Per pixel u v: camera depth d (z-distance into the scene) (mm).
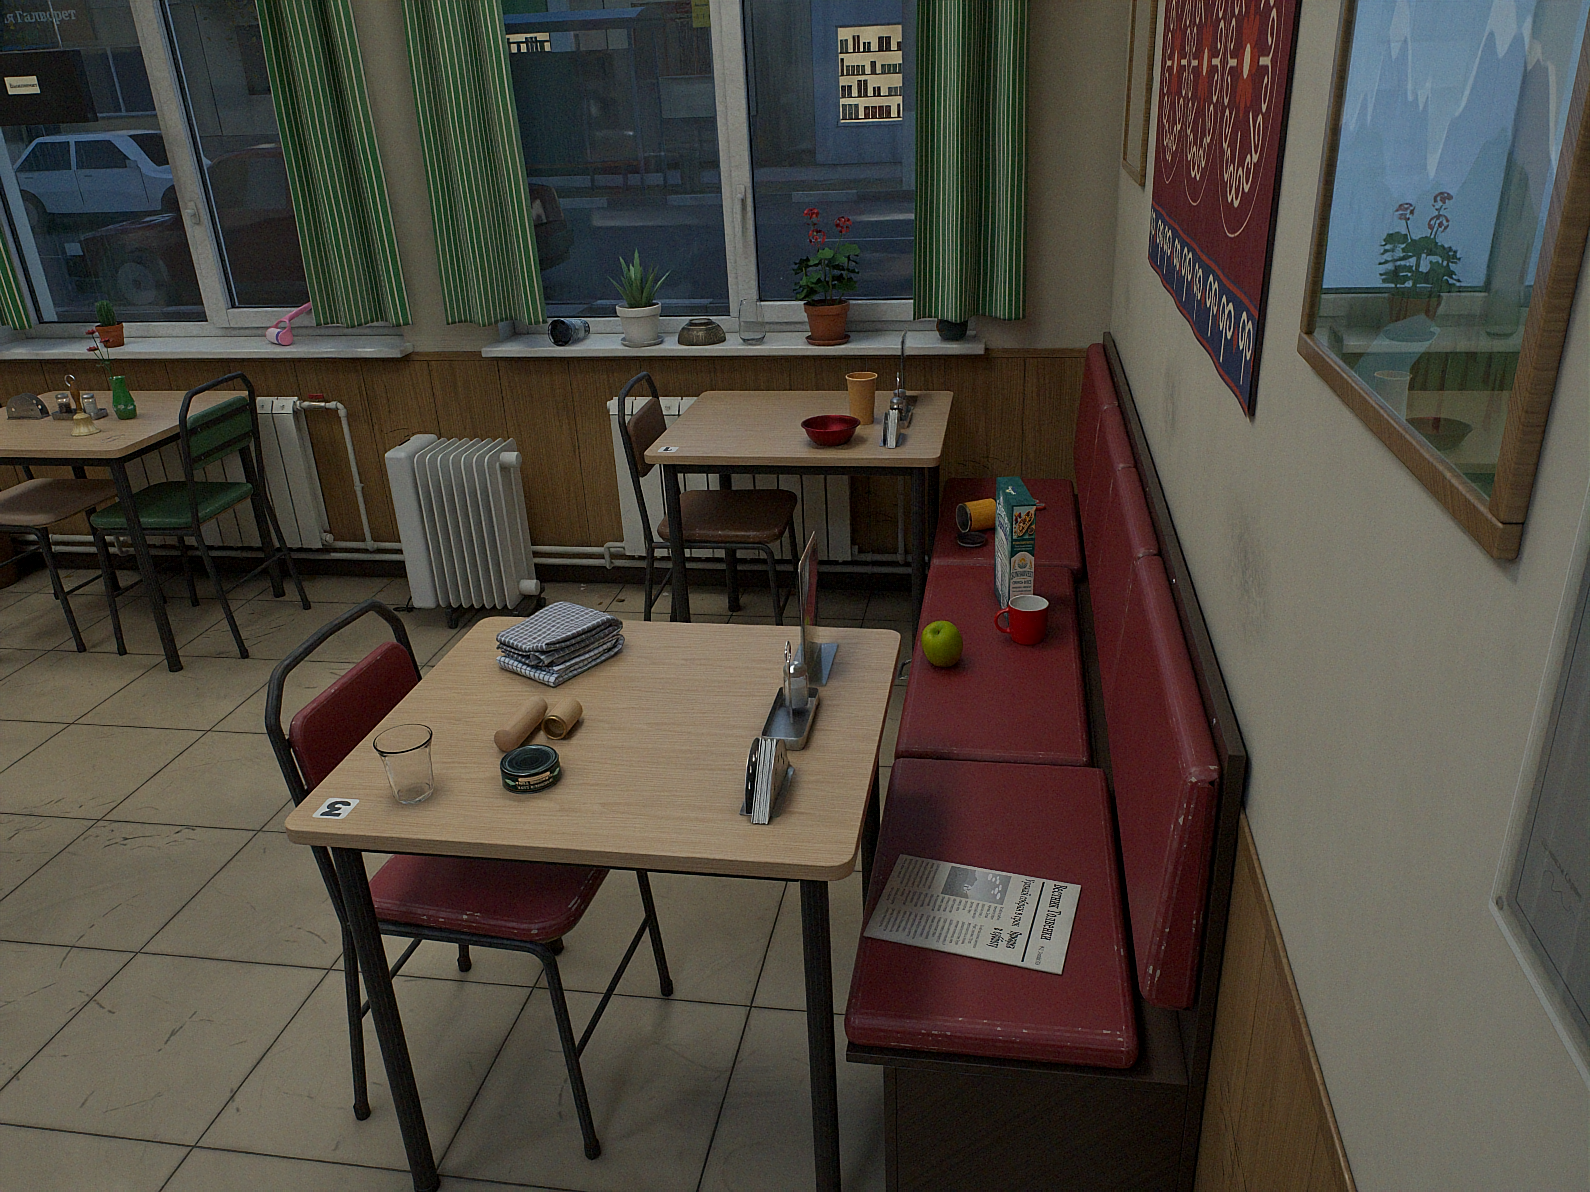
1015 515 2640
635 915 2592
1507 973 668
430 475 3779
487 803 1664
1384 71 924
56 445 3524
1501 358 680
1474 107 732
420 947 2525
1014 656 2613
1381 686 907
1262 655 1333
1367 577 951
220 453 3771
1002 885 1878
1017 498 2667
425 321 4032
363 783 1725
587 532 4253
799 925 2539
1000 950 1741
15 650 3996
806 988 1649
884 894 1870
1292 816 1174
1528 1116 637
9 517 3806
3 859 2884
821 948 1607
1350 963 966
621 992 2375
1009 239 3482
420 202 3867
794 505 3618
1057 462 3868
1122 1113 1614
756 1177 1963
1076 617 2805
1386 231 907
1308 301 1117
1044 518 3397
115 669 3830
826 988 1638
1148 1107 1602
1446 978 759
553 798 1668
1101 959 1720
